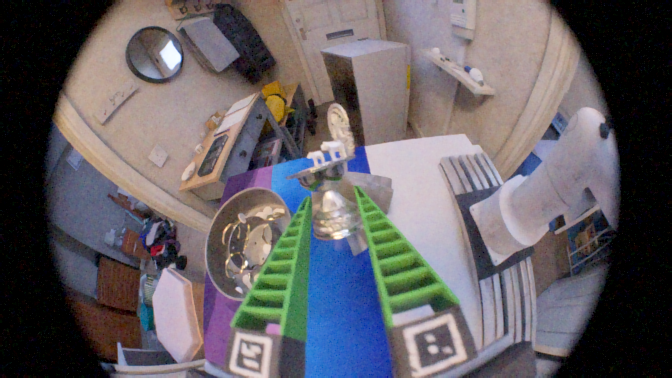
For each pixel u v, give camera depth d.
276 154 1.108
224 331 0.270
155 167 0.466
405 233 0.312
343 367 0.199
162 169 0.505
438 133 0.987
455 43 0.450
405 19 0.748
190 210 0.640
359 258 0.310
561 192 0.062
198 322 0.633
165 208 0.508
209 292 0.335
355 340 0.227
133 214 1.507
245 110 0.767
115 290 0.755
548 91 0.122
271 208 0.418
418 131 1.324
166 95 0.478
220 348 0.243
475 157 0.316
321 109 1.995
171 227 1.694
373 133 1.206
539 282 0.438
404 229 0.317
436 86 0.811
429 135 1.144
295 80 1.738
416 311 0.229
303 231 0.101
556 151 0.065
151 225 1.602
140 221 1.607
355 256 0.314
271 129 1.203
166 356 0.440
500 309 0.143
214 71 0.786
